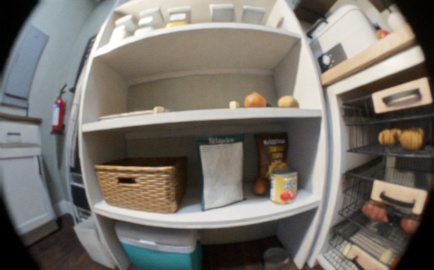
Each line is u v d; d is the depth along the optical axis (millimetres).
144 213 404
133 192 401
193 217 403
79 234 337
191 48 529
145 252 396
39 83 412
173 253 399
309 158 487
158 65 634
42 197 318
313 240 381
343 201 336
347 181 337
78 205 564
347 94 371
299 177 557
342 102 369
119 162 585
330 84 381
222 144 487
